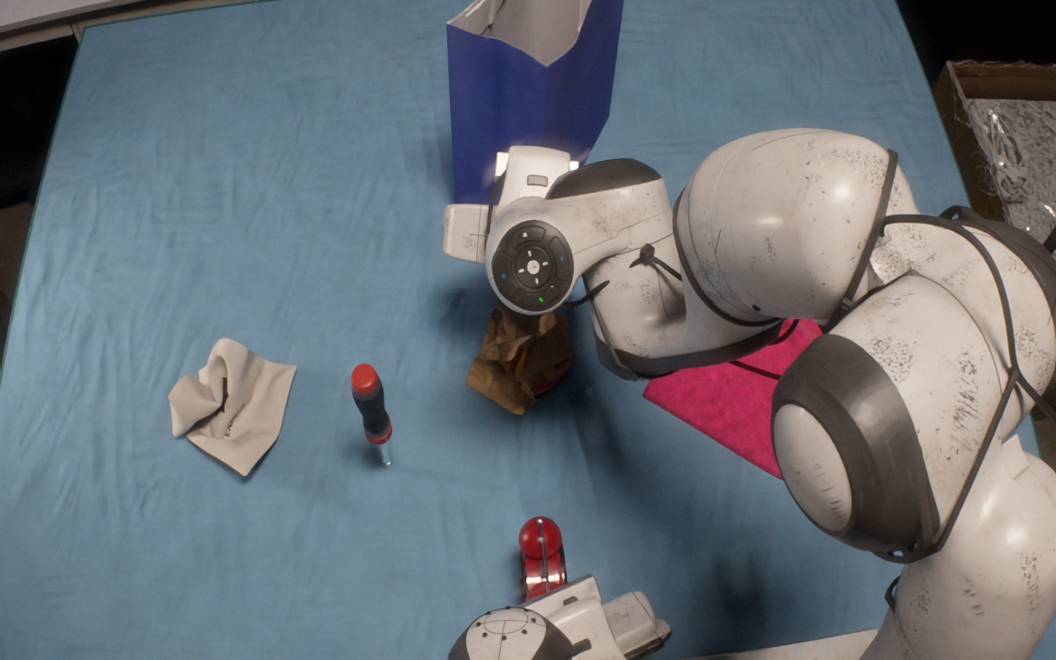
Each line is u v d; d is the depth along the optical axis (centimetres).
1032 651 45.5
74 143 131.7
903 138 136.1
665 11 146.3
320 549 104.5
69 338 115.9
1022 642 43.7
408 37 141.9
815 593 103.3
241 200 126.9
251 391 111.7
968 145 164.2
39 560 101.2
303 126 133.2
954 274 45.3
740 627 101.4
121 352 115.3
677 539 106.4
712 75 140.0
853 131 136.1
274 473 108.6
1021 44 278.4
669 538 106.4
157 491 106.7
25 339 115.5
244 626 99.7
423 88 136.9
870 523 42.4
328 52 140.2
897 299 45.2
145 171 129.1
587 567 104.6
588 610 77.7
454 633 100.6
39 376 113.0
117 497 105.9
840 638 99.6
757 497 108.9
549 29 126.8
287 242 123.8
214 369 108.4
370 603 101.8
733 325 62.1
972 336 42.7
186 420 106.6
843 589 103.4
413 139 132.4
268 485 107.9
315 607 101.3
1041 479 43.5
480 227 95.0
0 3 148.6
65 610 98.6
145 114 134.3
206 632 99.0
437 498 108.0
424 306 119.8
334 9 144.8
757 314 58.8
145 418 111.1
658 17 145.5
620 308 79.4
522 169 88.8
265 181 128.5
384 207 126.8
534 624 67.2
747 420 113.1
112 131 132.7
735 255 54.3
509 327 117.1
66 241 123.2
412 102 135.6
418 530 106.1
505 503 108.0
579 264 75.7
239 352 107.8
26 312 117.5
